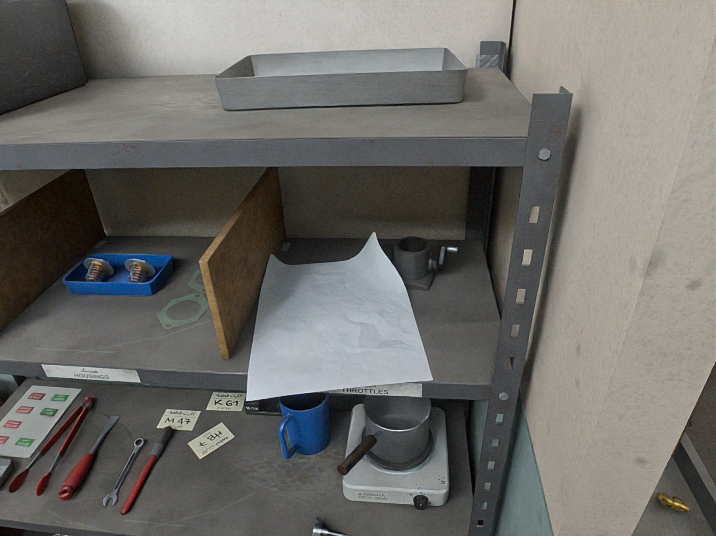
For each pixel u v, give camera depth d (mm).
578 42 467
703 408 2212
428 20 773
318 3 776
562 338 506
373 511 956
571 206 486
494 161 473
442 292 806
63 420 1183
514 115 524
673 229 310
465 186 914
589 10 436
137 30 824
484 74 735
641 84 336
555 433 520
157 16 809
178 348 709
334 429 1136
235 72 656
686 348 358
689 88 276
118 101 676
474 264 878
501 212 860
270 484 1016
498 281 877
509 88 644
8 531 1629
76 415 1178
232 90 571
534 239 508
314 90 569
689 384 375
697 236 311
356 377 643
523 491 642
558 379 516
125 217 1024
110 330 751
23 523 955
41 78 707
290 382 642
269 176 860
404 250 852
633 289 346
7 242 767
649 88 325
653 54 318
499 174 885
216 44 824
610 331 385
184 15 804
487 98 597
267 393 633
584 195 450
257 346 703
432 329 725
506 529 738
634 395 387
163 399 1235
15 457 1089
